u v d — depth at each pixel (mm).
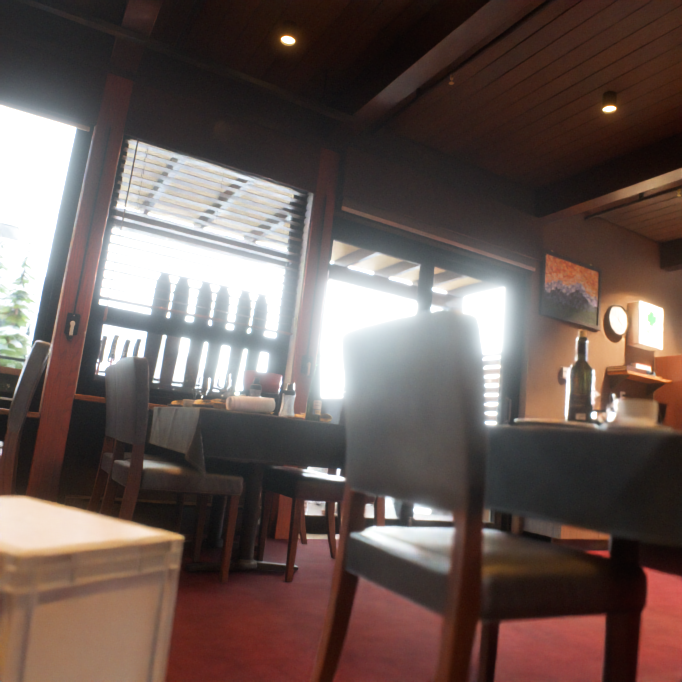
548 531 4643
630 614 1186
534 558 1150
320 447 2802
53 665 1028
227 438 2591
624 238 5925
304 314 4107
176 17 3545
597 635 2340
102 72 3601
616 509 1171
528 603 1063
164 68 3792
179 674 1568
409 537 1288
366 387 1323
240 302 4384
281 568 2910
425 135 4627
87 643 1092
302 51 3759
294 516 2767
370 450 1305
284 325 4179
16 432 2244
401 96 3656
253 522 2852
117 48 3448
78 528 1255
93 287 3460
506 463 1455
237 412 2628
